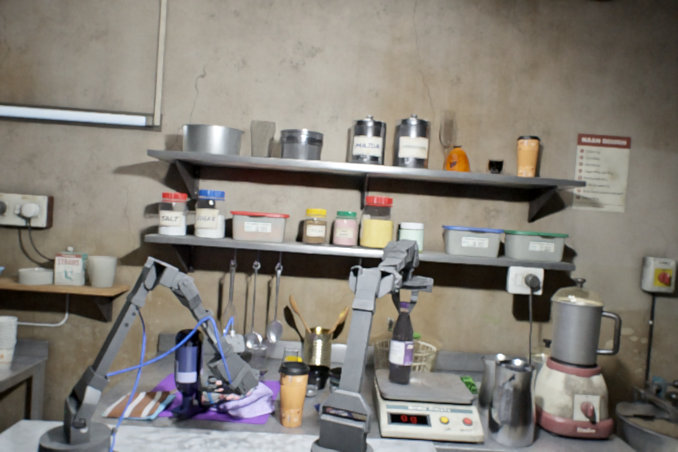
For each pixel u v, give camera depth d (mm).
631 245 2000
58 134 1949
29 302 1965
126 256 1967
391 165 1975
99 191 1958
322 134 1805
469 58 1969
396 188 1978
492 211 1987
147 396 1455
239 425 1345
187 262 1946
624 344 2011
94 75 1945
